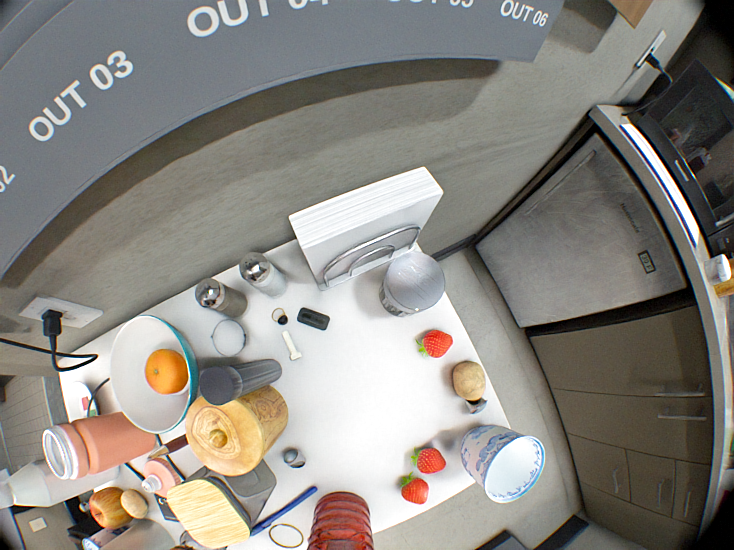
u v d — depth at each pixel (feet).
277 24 0.257
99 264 0.594
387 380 0.922
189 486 0.460
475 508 2.385
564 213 1.879
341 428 0.855
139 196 0.506
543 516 2.133
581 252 1.824
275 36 0.276
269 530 0.660
